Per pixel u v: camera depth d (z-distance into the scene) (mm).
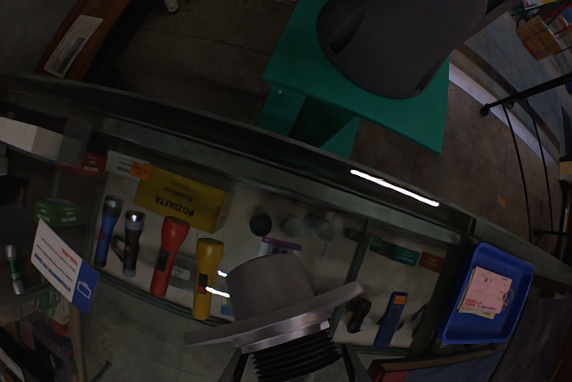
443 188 1215
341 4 259
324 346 122
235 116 1064
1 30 252
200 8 1038
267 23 1089
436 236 201
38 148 96
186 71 1031
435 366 163
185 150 172
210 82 1048
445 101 361
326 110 557
